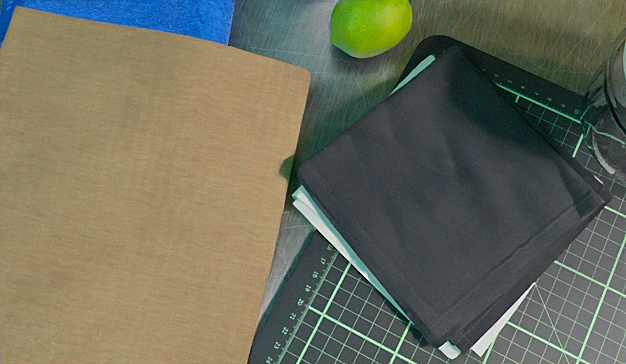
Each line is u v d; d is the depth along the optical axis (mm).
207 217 420
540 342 400
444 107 442
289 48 473
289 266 419
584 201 418
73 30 442
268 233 419
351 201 421
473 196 422
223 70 435
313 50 472
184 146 423
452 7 484
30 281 411
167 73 429
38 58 437
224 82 434
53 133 424
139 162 419
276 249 423
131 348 396
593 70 466
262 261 415
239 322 402
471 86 441
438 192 423
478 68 449
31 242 419
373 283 409
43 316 403
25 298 407
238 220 421
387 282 405
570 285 412
